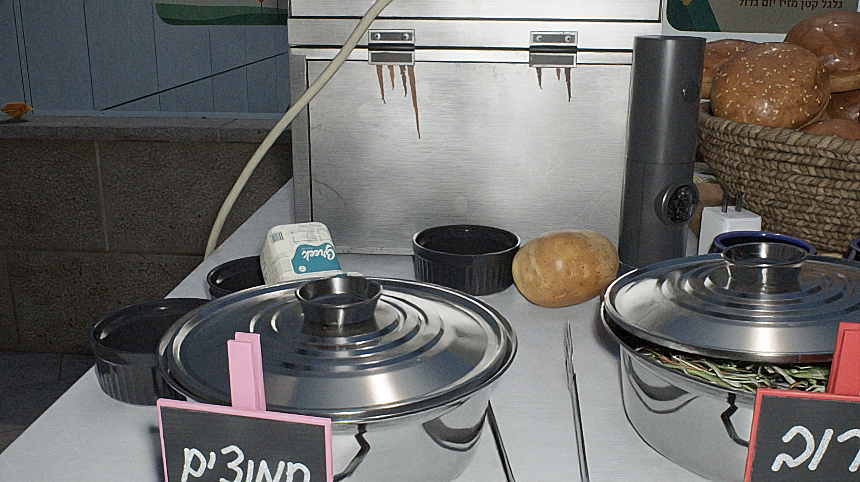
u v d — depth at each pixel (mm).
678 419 418
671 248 684
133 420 480
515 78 712
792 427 349
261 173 2337
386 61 712
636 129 669
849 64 777
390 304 457
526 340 595
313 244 550
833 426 346
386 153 739
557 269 616
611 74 705
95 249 2439
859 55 773
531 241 654
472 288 665
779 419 348
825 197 678
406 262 762
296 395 371
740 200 691
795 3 2236
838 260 510
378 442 370
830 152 657
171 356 407
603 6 690
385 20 704
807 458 352
